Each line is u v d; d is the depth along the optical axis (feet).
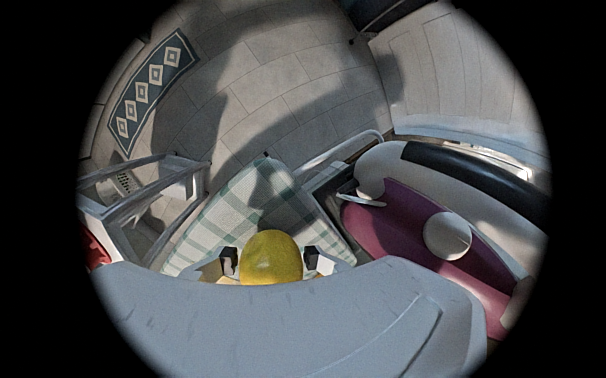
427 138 5.280
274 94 2.116
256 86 1.865
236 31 0.839
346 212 0.490
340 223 0.628
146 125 0.911
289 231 0.438
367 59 2.170
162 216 1.999
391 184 0.417
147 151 1.184
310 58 1.855
